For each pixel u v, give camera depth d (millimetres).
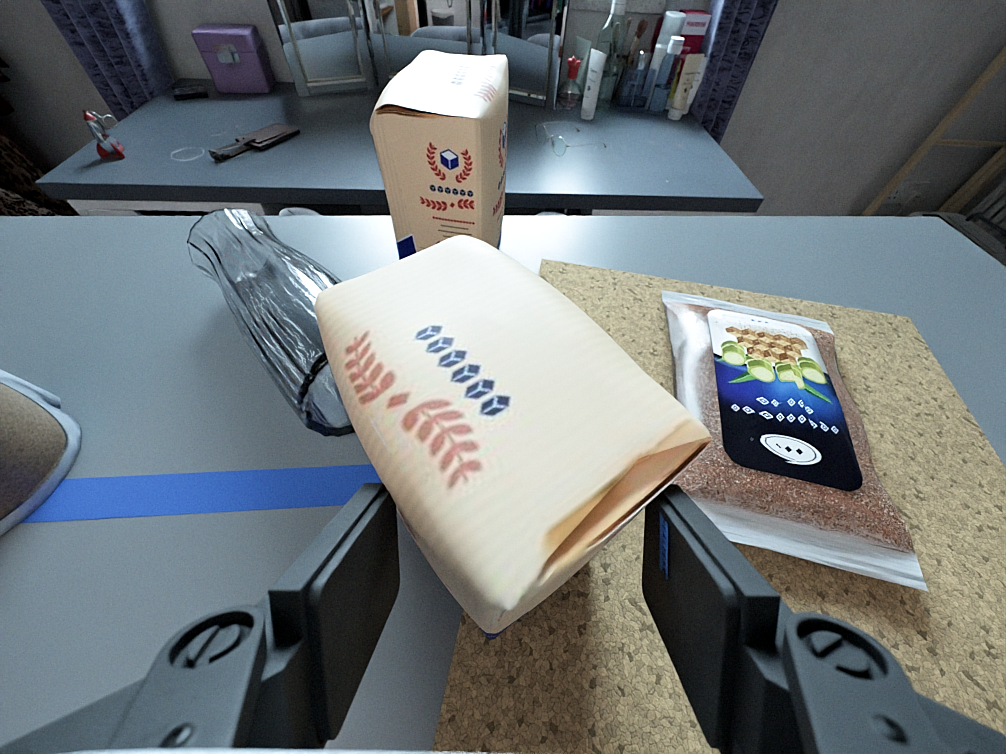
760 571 216
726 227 440
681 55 1012
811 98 1183
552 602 202
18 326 301
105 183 709
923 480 255
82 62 889
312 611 60
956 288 392
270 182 739
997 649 199
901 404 293
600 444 88
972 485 255
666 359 308
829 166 1359
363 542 77
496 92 247
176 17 964
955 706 184
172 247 369
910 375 311
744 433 232
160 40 997
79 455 241
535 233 413
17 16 946
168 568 206
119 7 830
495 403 92
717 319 295
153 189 720
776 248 419
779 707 51
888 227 458
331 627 63
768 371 261
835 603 208
